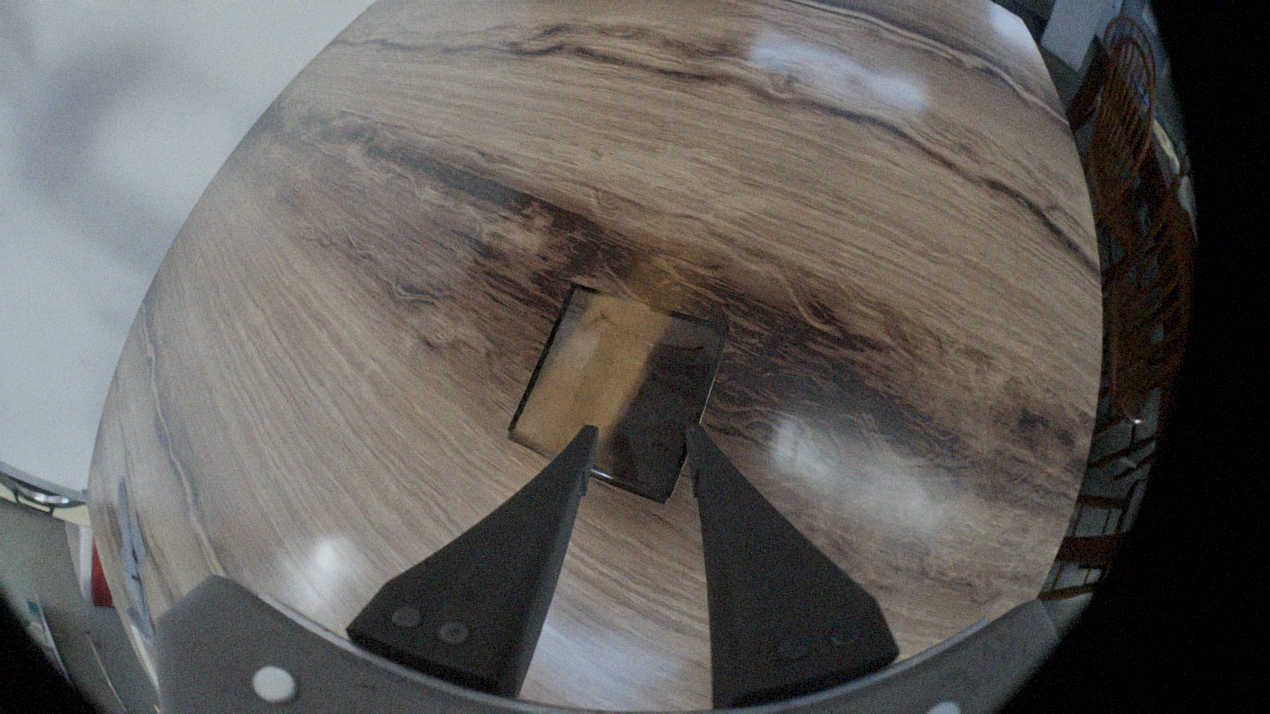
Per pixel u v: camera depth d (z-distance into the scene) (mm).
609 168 312
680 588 159
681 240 264
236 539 241
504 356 263
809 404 187
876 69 276
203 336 395
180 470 303
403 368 282
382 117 465
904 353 176
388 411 268
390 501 232
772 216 250
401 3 690
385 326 306
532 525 66
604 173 311
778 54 319
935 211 203
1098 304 88
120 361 493
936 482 129
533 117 370
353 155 445
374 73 545
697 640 137
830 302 210
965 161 206
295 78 699
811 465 170
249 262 424
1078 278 111
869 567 123
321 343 320
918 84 253
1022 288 146
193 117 548
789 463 176
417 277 320
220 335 381
